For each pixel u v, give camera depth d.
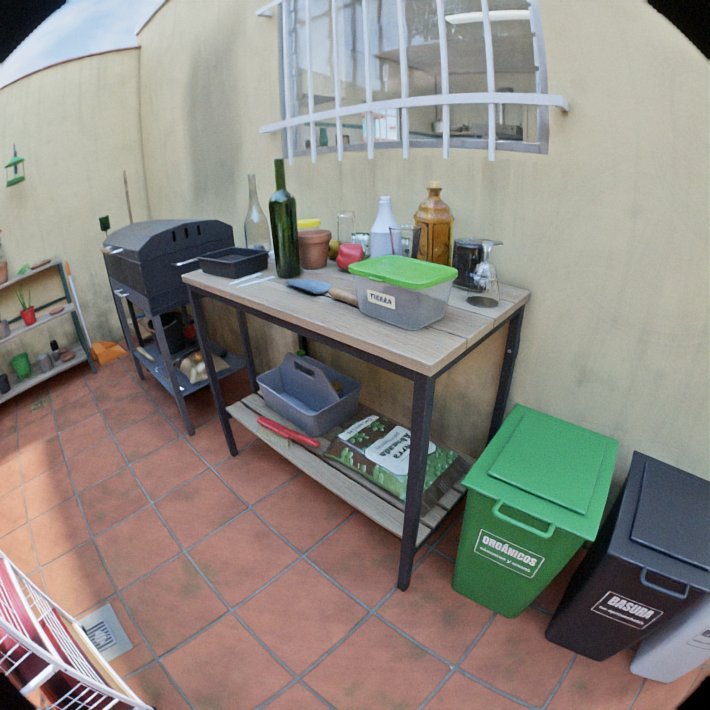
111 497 1.295
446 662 0.783
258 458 1.532
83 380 2.138
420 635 0.864
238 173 1.528
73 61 1.397
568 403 0.931
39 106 1.404
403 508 1.012
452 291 0.877
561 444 0.787
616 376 0.803
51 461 1.444
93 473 1.405
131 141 2.130
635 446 0.817
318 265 1.077
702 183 0.467
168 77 1.630
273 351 1.917
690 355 0.637
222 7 1.104
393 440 1.145
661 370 0.707
